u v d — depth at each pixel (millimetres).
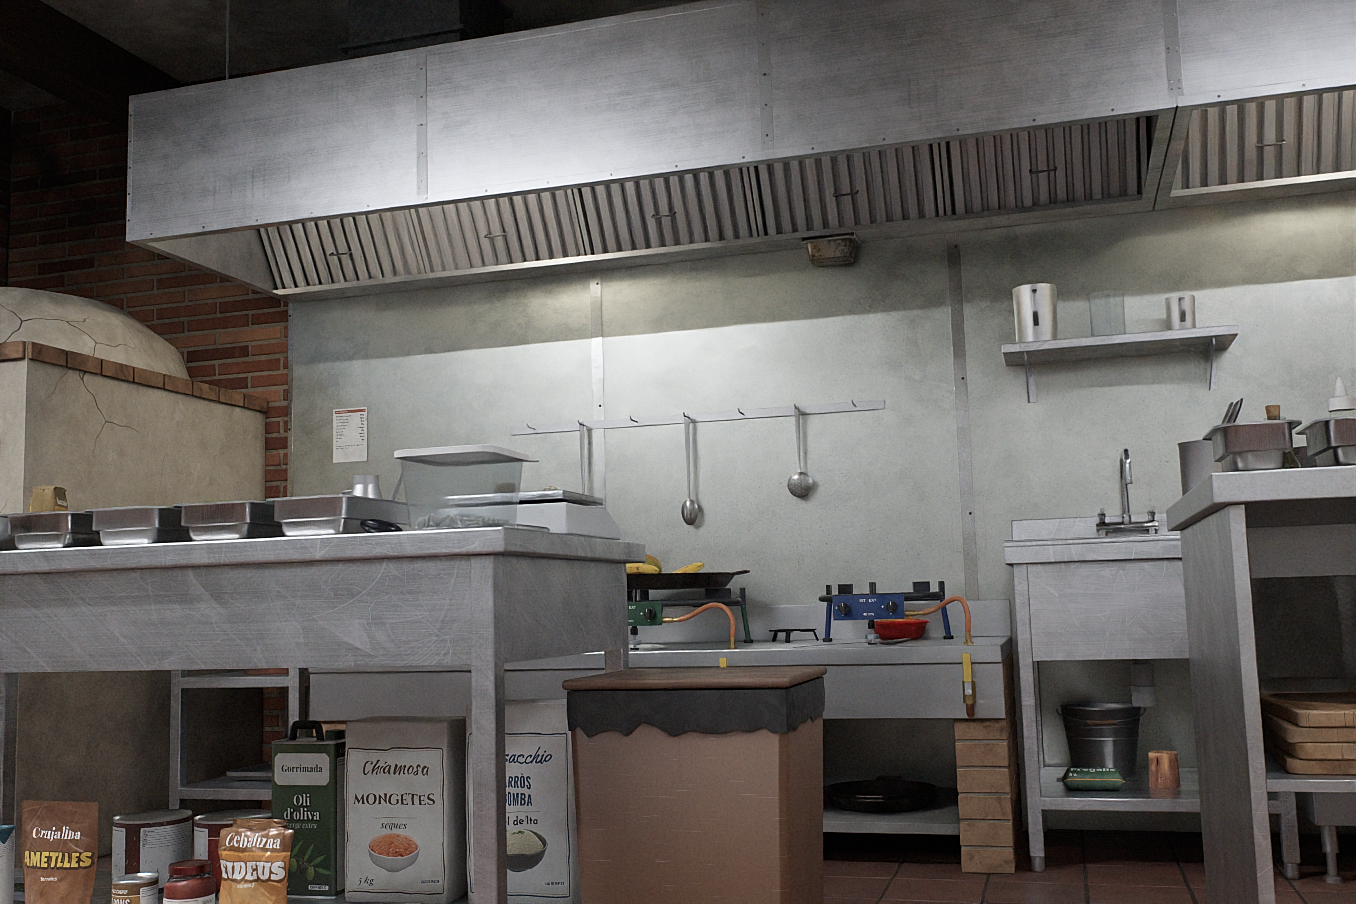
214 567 2132
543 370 4814
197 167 4196
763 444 4547
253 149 4141
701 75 3725
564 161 3823
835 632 4392
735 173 4428
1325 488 1595
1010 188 4239
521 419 4821
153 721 4403
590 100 3818
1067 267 4308
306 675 4204
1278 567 2273
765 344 4581
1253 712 1611
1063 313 4297
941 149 4232
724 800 1967
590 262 4675
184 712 4292
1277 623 2308
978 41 3504
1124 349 4093
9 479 3928
